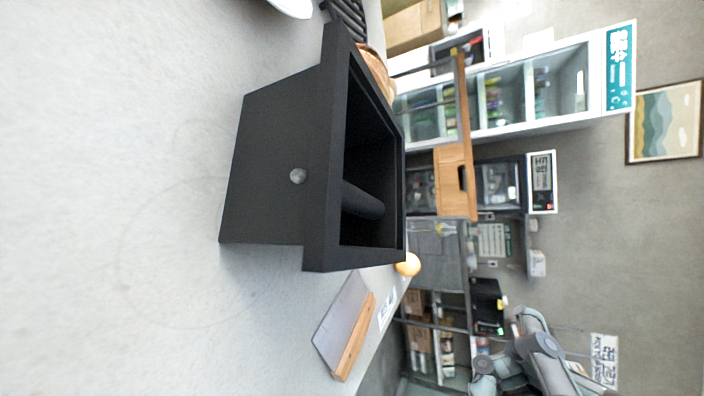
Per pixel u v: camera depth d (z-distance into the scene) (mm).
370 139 293
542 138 2261
